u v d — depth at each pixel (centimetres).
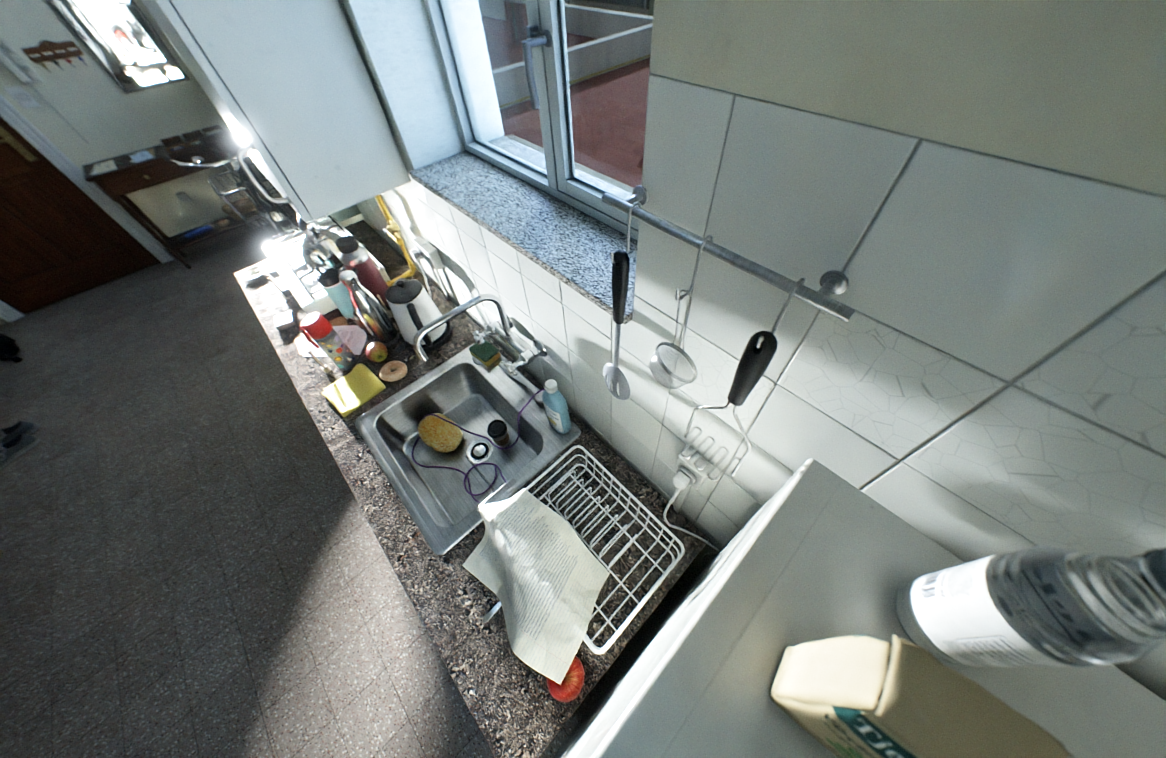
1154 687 36.0
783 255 39.2
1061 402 29.2
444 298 154.2
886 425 41.4
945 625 30.7
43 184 270.2
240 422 224.8
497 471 124.4
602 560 91.3
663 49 36.5
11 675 153.1
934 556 39.2
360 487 105.4
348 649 153.7
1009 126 23.6
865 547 40.0
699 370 60.4
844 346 39.9
